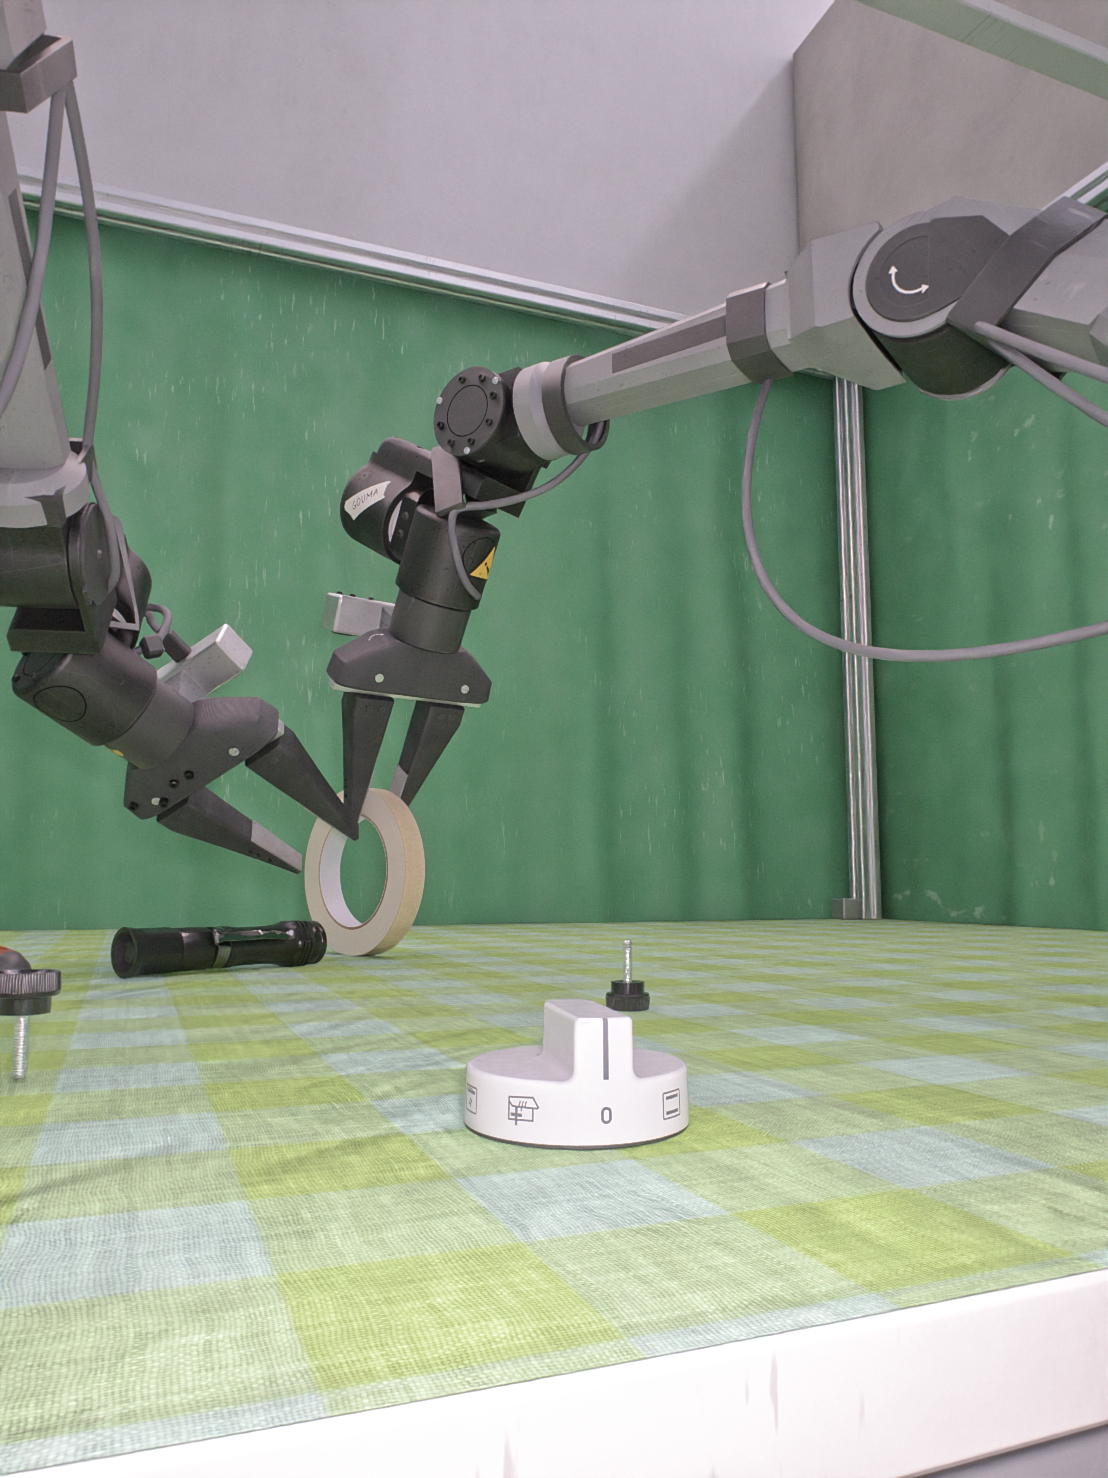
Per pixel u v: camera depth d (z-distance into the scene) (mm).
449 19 1597
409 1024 390
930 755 1334
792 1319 129
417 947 815
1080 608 1128
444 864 1213
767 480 1454
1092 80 966
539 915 1258
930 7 886
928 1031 374
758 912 1364
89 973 585
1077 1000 467
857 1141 218
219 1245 155
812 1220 167
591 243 1639
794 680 1428
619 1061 214
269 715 621
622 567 1357
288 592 1187
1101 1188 184
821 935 996
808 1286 140
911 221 478
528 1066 229
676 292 1684
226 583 1154
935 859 1315
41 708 561
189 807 648
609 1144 211
